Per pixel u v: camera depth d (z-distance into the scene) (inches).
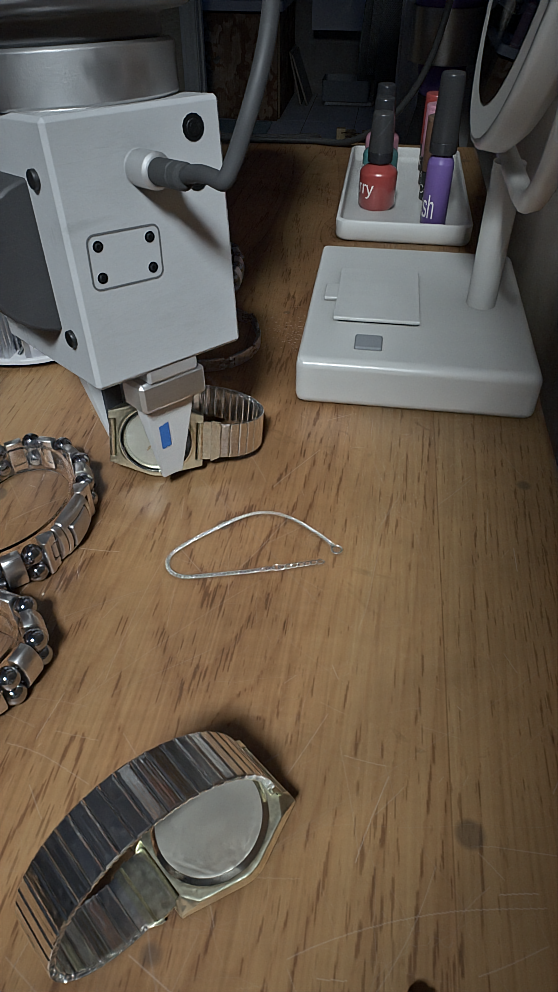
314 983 6.62
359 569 10.64
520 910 7.10
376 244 20.32
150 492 11.98
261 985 6.61
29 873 5.99
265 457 12.72
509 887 7.26
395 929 6.96
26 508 11.67
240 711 8.80
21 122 7.95
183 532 11.24
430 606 10.09
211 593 10.27
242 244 20.30
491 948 6.84
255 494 11.95
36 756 8.34
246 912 7.08
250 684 9.10
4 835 7.65
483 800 7.95
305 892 7.22
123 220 8.71
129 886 7.15
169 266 9.41
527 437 13.20
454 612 10.01
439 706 8.86
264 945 6.86
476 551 10.93
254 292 17.90
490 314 14.79
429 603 10.14
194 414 11.65
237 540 11.11
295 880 7.31
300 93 176.51
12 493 11.96
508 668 9.29
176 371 10.26
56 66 7.83
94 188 8.31
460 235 19.86
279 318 16.82
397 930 6.96
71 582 10.43
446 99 18.28
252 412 12.98
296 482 12.19
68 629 9.77
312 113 169.69
